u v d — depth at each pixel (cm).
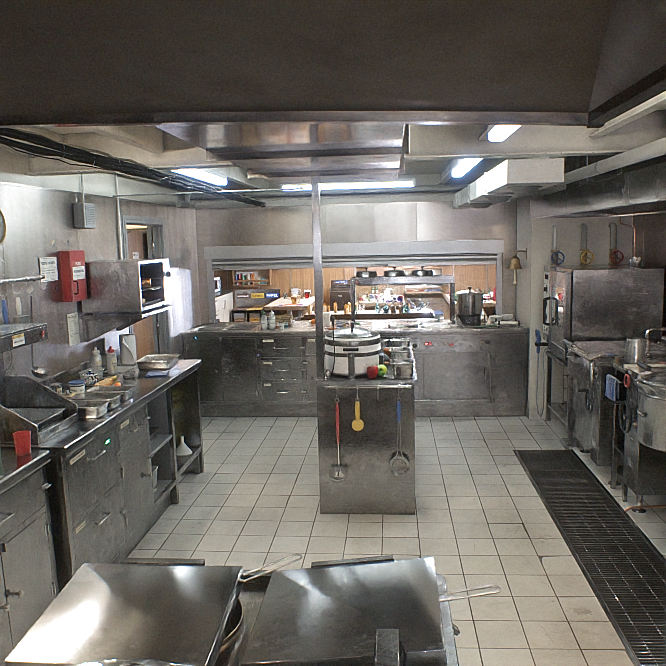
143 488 395.6
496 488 472.4
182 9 80.9
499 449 558.7
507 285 704.8
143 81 104.7
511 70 97.7
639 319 538.5
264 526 420.0
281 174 294.7
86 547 319.3
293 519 429.5
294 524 421.9
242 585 169.8
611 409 460.4
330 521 425.1
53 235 414.8
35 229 393.3
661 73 81.9
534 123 115.5
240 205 718.5
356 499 433.7
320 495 435.5
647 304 536.2
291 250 711.5
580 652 280.9
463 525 413.2
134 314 447.9
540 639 291.7
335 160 257.8
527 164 371.2
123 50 92.8
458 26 84.7
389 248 702.0
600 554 368.5
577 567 354.9
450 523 416.7
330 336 434.1
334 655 136.4
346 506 435.0
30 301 373.9
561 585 337.1
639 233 599.7
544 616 309.8
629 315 538.7
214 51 93.2
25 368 380.5
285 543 395.4
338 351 429.7
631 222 616.0
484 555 373.1
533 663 275.0
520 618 309.1
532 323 637.2
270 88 107.3
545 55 92.2
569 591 331.0
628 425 409.0
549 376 633.0
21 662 134.4
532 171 371.5
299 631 147.0
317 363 425.4
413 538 397.5
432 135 363.6
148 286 480.7
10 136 224.3
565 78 99.7
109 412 356.5
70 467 305.3
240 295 1249.9
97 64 97.8
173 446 452.7
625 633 294.9
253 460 548.2
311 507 448.3
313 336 660.8
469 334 646.8
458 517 425.3
